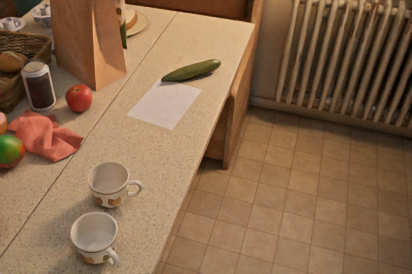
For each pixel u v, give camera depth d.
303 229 1.683
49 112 1.076
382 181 1.865
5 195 0.873
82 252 0.709
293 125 2.156
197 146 0.980
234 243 1.639
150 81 1.173
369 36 1.702
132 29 1.379
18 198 0.867
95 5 1.054
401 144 2.042
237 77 1.721
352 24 1.728
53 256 0.765
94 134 1.013
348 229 1.678
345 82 2.024
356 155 1.990
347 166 1.937
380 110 1.884
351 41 1.734
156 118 1.055
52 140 0.983
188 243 1.642
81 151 0.970
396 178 1.877
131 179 0.905
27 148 0.965
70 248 0.778
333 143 2.053
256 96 2.242
